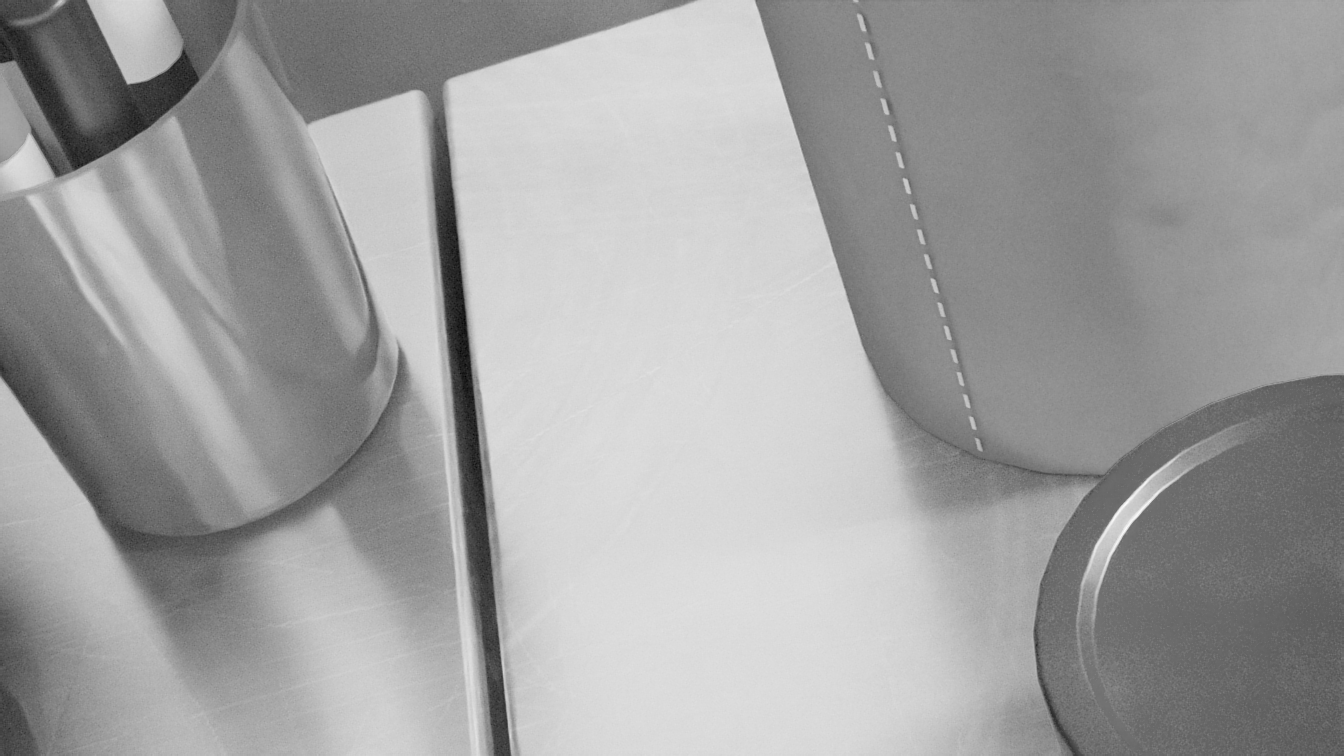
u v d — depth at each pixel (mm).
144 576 547
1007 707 464
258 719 511
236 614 532
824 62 450
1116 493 409
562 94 622
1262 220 459
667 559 511
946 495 502
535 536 525
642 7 786
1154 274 458
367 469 551
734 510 515
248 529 549
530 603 512
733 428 530
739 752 474
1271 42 436
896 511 503
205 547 548
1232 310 468
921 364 498
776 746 472
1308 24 442
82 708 526
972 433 501
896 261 478
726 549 508
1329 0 444
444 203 621
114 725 521
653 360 550
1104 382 476
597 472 532
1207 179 447
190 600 539
